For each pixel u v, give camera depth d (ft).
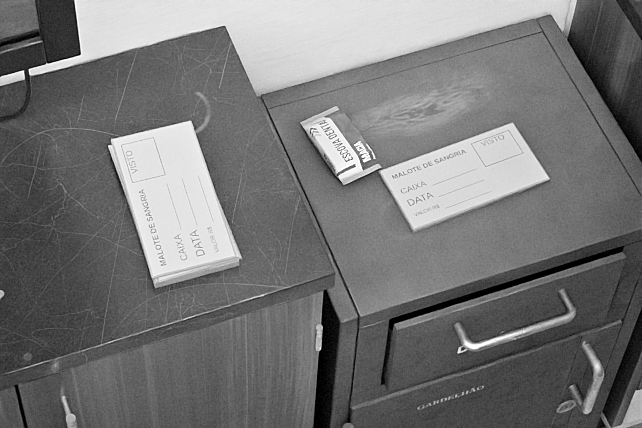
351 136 6.860
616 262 6.705
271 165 6.239
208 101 6.431
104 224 6.081
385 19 7.040
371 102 7.068
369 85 7.125
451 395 7.255
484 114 7.023
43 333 5.800
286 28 6.855
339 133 6.869
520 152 6.873
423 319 6.532
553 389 7.594
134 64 6.549
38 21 5.199
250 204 6.130
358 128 6.982
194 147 6.227
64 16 5.153
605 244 6.654
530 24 7.331
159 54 6.580
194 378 6.210
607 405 8.255
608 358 7.532
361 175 6.786
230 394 6.413
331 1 6.817
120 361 5.917
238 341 6.102
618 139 6.936
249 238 6.038
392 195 6.751
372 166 6.813
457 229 6.664
